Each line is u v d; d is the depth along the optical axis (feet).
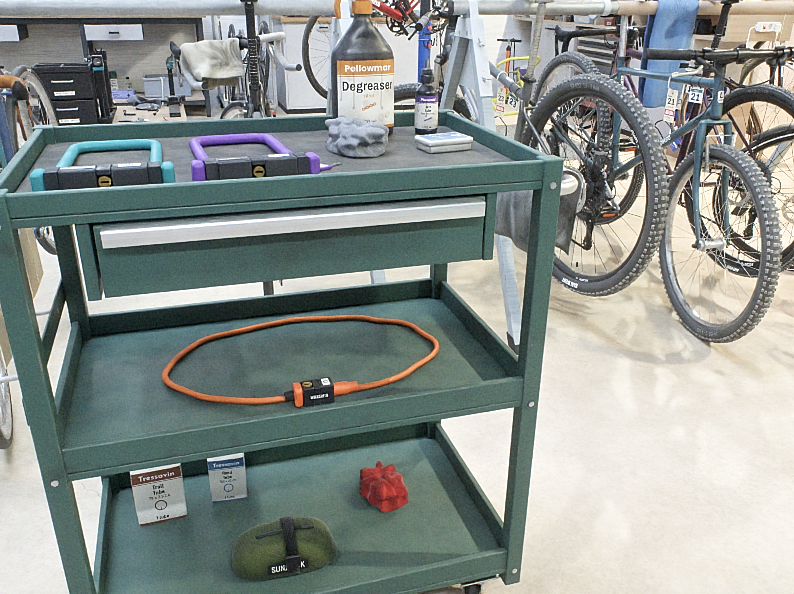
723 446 6.279
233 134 3.857
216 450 3.306
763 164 8.481
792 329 8.443
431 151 3.699
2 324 3.040
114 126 3.928
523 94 8.478
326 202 2.990
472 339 4.362
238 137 3.851
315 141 3.965
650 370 7.507
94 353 4.150
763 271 6.928
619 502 5.584
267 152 3.696
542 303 3.507
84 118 14.211
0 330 3.004
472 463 6.020
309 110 21.955
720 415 6.733
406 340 4.341
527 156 3.459
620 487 5.751
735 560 5.032
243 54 22.588
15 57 20.791
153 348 4.214
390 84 3.992
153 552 4.282
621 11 8.529
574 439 6.353
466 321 4.485
